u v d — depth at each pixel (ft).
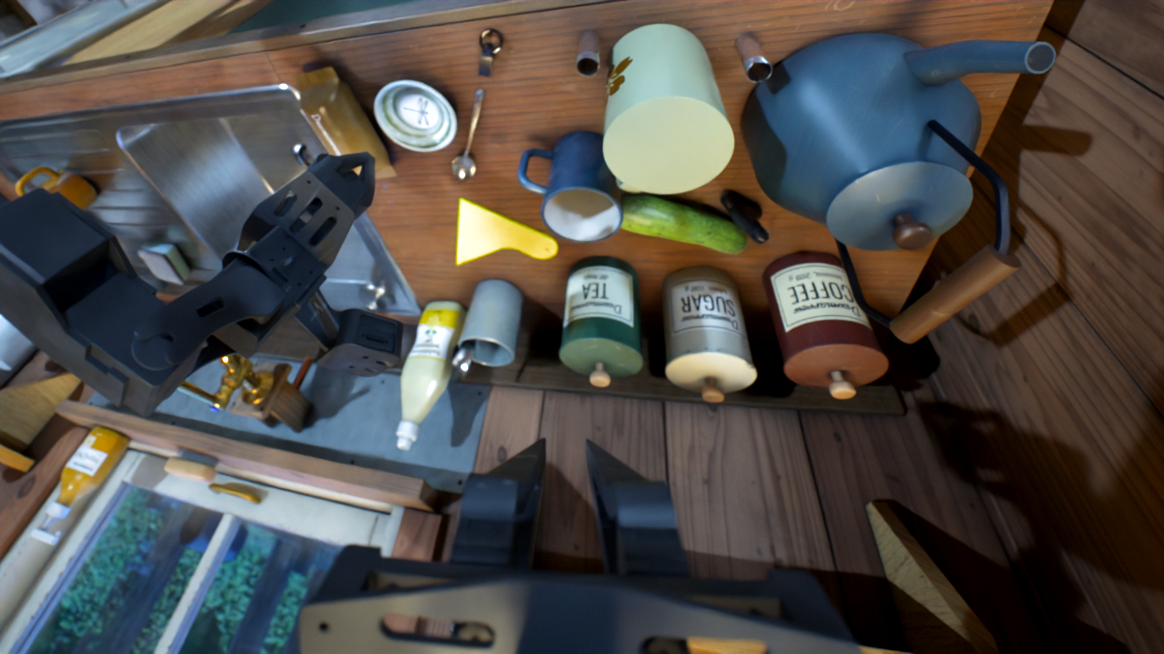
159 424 2.432
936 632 1.237
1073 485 1.249
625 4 1.345
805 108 1.188
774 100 1.285
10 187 2.862
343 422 2.481
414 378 2.243
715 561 1.702
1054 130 1.307
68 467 2.367
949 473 1.725
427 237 2.238
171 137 2.548
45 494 2.445
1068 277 1.275
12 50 3.262
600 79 1.516
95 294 0.719
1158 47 0.995
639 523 0.480
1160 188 1.008
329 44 1.642
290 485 2.359
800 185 1.226
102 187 2.622
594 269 2.015
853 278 1.182
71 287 0.711
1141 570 1.036
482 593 0.375
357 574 0.429
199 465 2.252
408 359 2.354
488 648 0.369
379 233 2.296
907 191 1.030
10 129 2.415
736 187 1.680
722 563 1.692
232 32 2.350
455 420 2.366
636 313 1.905
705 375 1.738
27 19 5.992
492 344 2.316
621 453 2.083
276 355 2.868
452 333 2.423
